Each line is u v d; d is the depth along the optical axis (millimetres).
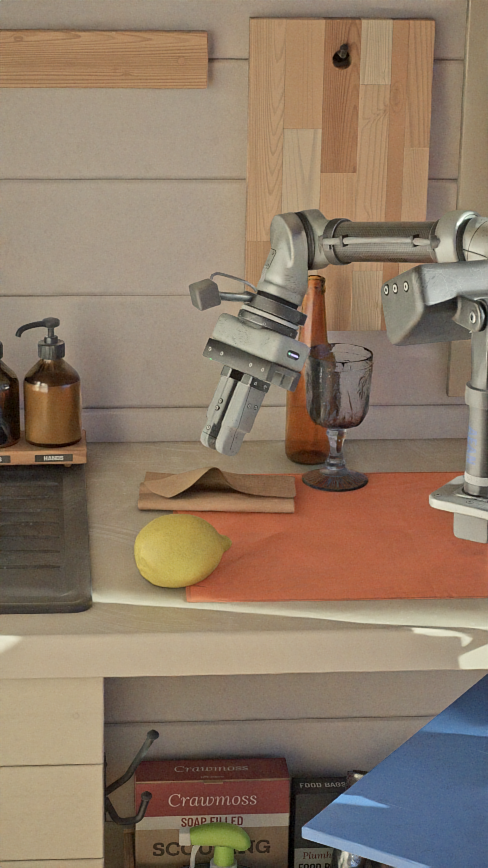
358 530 2356
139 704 2748
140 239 2552
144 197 2536
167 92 2498
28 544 2295
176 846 2728
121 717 2752
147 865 2733
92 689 2131
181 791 2704
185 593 2183
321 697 2768
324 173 2518
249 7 2476
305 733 2784
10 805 2164
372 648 2111
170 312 2584
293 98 2486
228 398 2190
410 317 1493
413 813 2026
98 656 2087
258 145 2500
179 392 2619
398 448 2622
